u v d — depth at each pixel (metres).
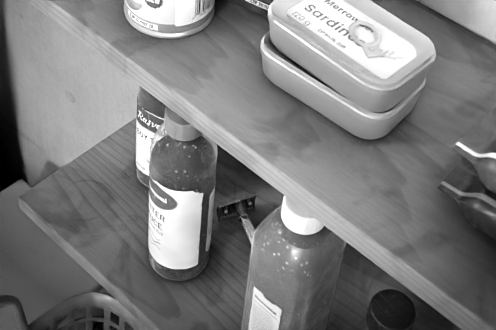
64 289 1.157
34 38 1.219
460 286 0.511
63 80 1.213
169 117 0.731
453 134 0.603
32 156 1.403
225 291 0.838
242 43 0.657
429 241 0.534
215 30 0.666
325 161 0.576
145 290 0.832
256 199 0.925
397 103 0.580
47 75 1.241
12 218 1.235
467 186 0.548
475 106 0.626
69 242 0.866
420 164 0.580
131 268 0.849
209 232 0.821
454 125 0.610
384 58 0.576
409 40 0.592
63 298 1.147
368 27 0.599
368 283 0.858
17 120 1.382
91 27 0.657
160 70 0.628
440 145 0.594
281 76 0.610
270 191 0.934
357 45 0.584
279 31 0.594
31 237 1.214
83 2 0.678
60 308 1.040
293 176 0.564
